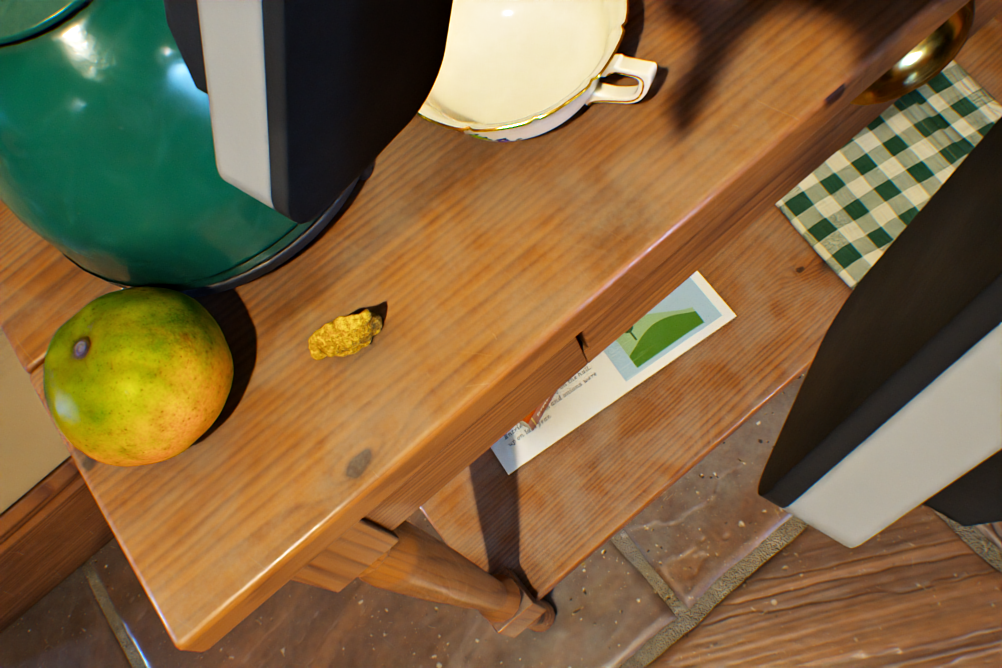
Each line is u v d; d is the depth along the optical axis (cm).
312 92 6.2
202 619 39.4
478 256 42.0
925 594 98.4
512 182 42.9
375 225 44.1
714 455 109.3
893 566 100.2
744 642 101.4
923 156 96.8
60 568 124.1
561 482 95.5
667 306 98.2
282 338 43.2
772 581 102.8
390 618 112.8
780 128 40.2
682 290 98.7
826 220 97.0
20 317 47.9
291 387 42.2
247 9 5.5
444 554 66.0
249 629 117.2
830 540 102.8
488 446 53.1
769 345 94.7
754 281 97.6
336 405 41.2
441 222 43.1
